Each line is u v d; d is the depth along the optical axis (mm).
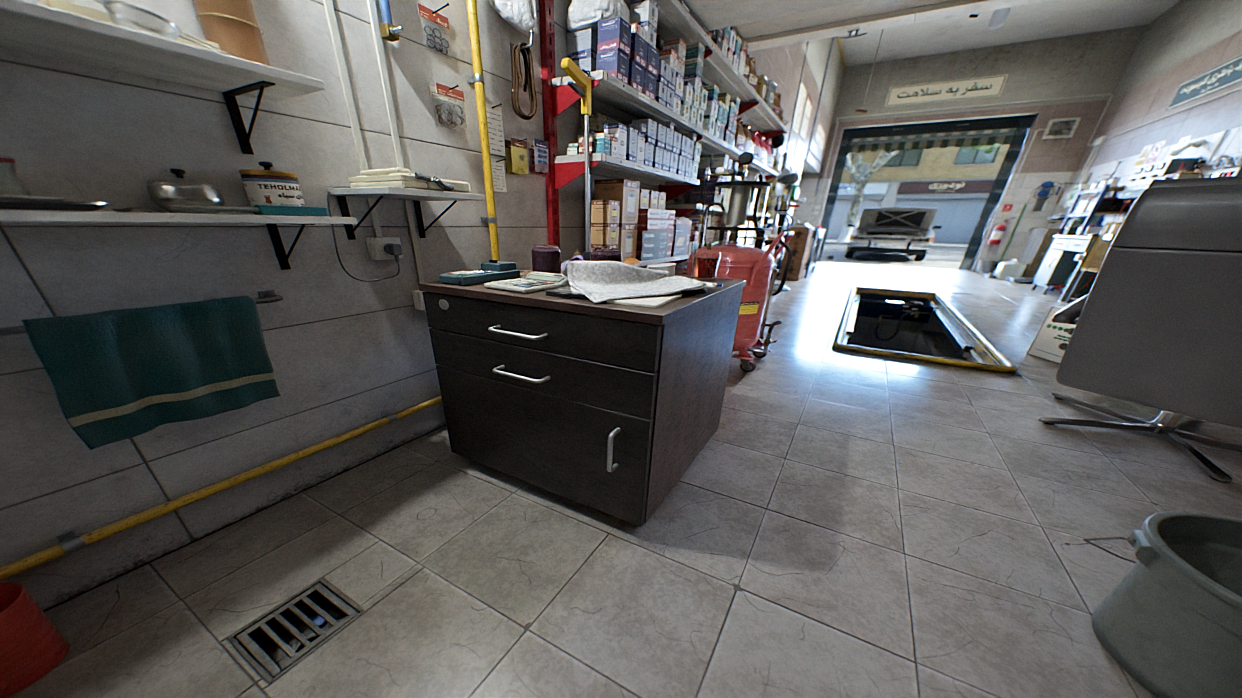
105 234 699
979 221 7029
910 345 4833
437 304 979
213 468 912
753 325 2004
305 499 1060
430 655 688
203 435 882
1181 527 723
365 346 1135
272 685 639
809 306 3762
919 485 1171
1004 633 746
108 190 689
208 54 611
